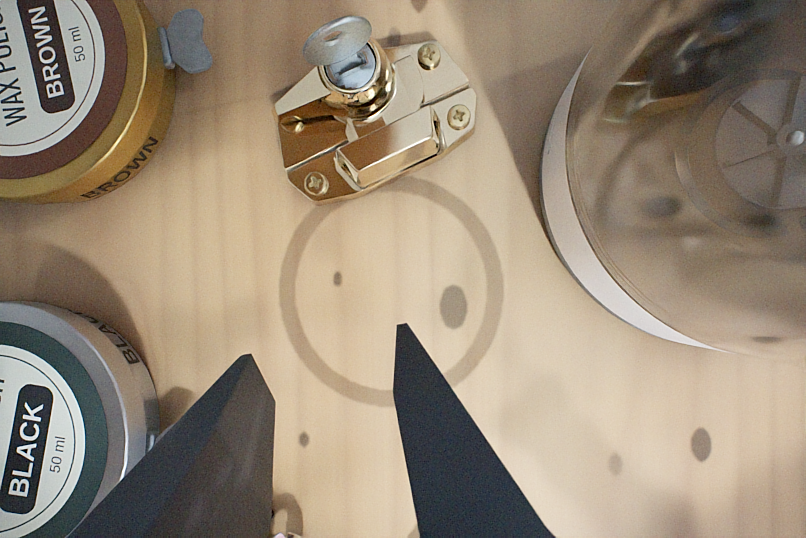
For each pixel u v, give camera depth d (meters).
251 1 0.189
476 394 0.181
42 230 0.191
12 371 0.164
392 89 0.172
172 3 0.190
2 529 0.163
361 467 0.183
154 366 0.187
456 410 0.059
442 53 0.178
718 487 0.176
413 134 0.167
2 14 0.167
